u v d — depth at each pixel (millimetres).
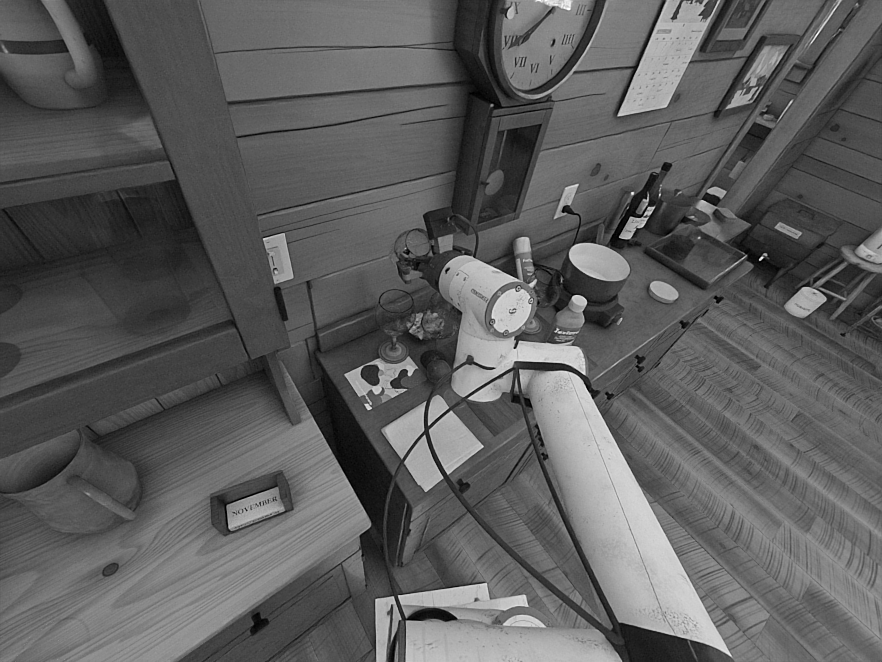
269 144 629
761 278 3135
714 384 2290
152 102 265
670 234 1608
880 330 2614
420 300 1137
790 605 1533
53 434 386
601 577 309
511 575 1493
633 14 921
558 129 1037
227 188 331
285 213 724
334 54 598
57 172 291
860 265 2585
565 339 1040
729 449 1994
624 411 2082
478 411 958
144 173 290
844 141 2710
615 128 1197
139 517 703
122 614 609
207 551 679
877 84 2501
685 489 1817
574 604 241
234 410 866
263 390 909
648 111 1246
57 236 531
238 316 426
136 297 511
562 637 243
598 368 1102
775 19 1341
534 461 1644
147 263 557
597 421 432
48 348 443
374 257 940
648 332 1231
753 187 2720
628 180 1484
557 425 439
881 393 2398
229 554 680
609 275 1257
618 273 1226
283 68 570
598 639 245
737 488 1851
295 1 527
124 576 642
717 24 1133
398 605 390
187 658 656
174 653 586
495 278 490
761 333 2660
